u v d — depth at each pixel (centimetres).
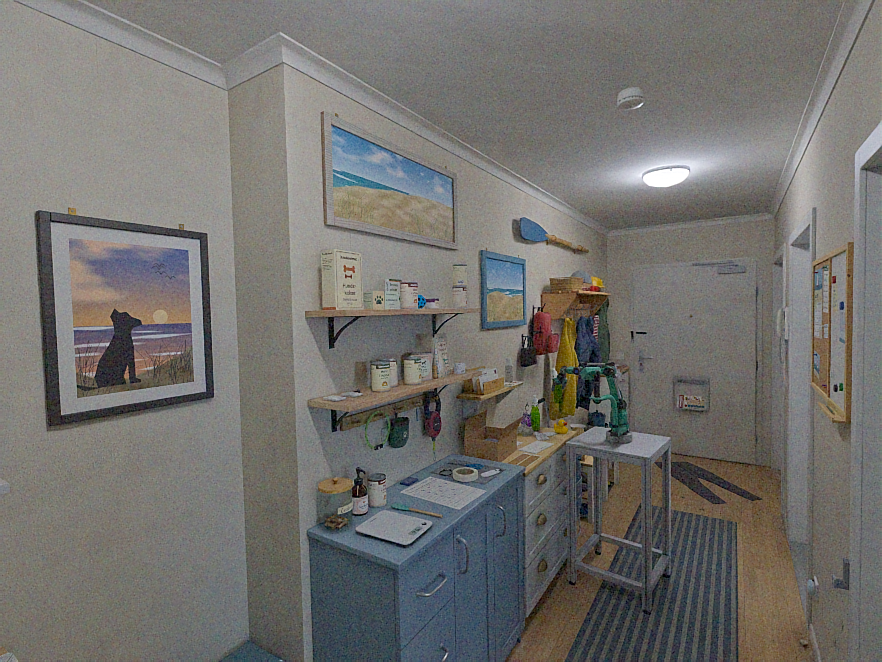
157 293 144.6
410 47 150.0
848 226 151.9
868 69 129.7
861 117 136.7
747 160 275.3
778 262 420.6
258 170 157.7
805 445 297.4
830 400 168.7
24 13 118.3
